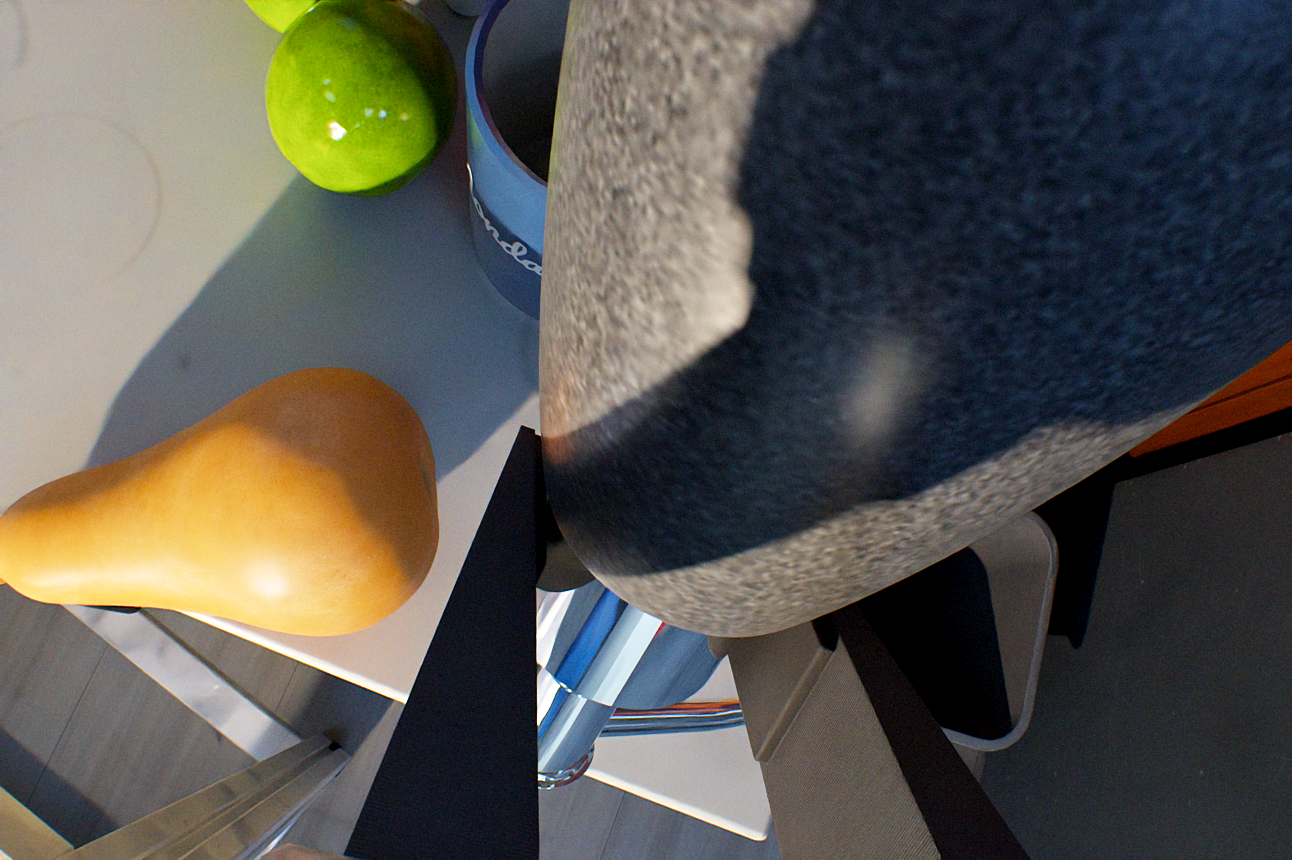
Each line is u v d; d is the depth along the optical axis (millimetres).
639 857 1054
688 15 74
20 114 314
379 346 315
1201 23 61
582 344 101
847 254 76
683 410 94
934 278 76
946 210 72
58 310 300
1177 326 81
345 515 238
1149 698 824
